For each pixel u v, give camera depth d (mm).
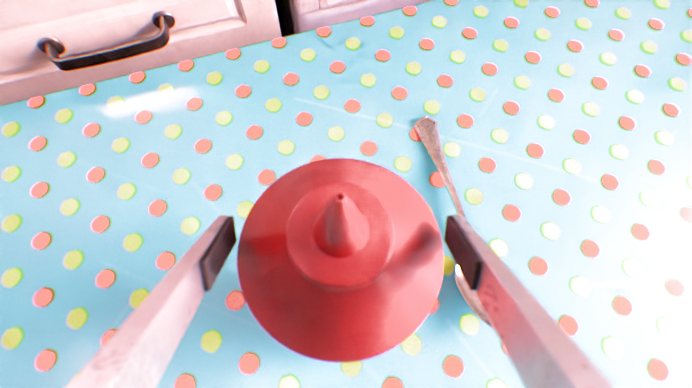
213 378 295
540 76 398
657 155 365
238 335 306
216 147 368
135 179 355
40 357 301
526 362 84
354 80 396
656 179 356
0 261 328
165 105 385
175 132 374
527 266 326
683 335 307
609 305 315
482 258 110
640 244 333
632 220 341
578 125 376
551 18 426
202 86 393
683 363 299
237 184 354
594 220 341
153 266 326
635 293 318
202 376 296
